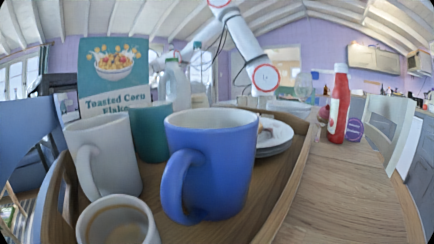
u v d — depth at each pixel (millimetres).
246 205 129
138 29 1777
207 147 84
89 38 167
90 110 204
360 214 75
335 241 62
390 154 154
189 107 396
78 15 809
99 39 185
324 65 2158
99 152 90
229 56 3729
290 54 3974
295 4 1654
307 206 119
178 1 1358
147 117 186
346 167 169
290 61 4698
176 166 67
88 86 193
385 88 1210
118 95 248
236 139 87
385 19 490
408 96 536
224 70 3743
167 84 412
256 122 98
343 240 58
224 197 98
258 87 523
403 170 490
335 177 154
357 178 134
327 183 147
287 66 4834
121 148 111
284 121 345
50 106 148
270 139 238
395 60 820
